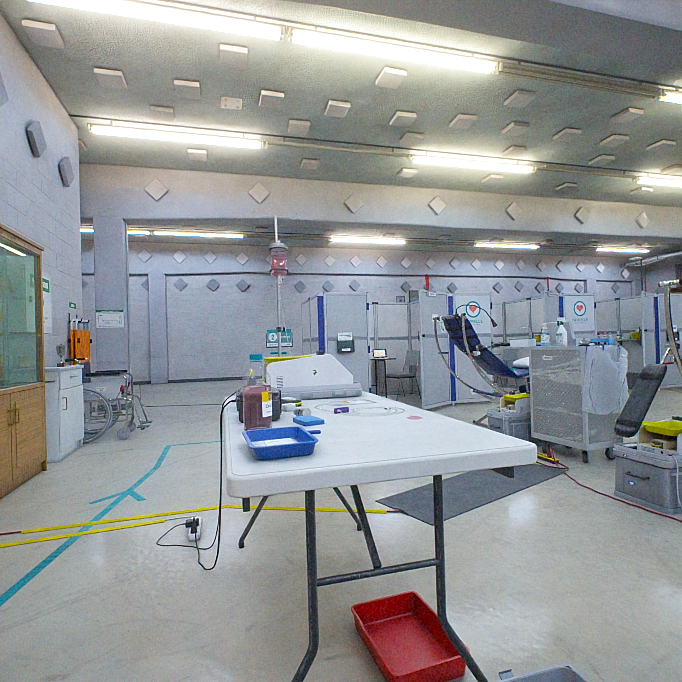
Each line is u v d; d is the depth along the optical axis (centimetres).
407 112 585.5
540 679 95.3
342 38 430.2
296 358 206.0
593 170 814.1
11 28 415.9
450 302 668.0
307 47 455.4
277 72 495.5
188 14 393.2
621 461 265.3
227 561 200.1
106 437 497.1
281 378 201.2
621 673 126.8
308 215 814.6
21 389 323.5
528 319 798.4
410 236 1279.1
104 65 474.6
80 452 426.5
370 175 806.7
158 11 383.3
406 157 703.3
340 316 621.9
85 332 578.8
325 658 136.3
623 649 136.5
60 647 145.0
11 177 407.7
